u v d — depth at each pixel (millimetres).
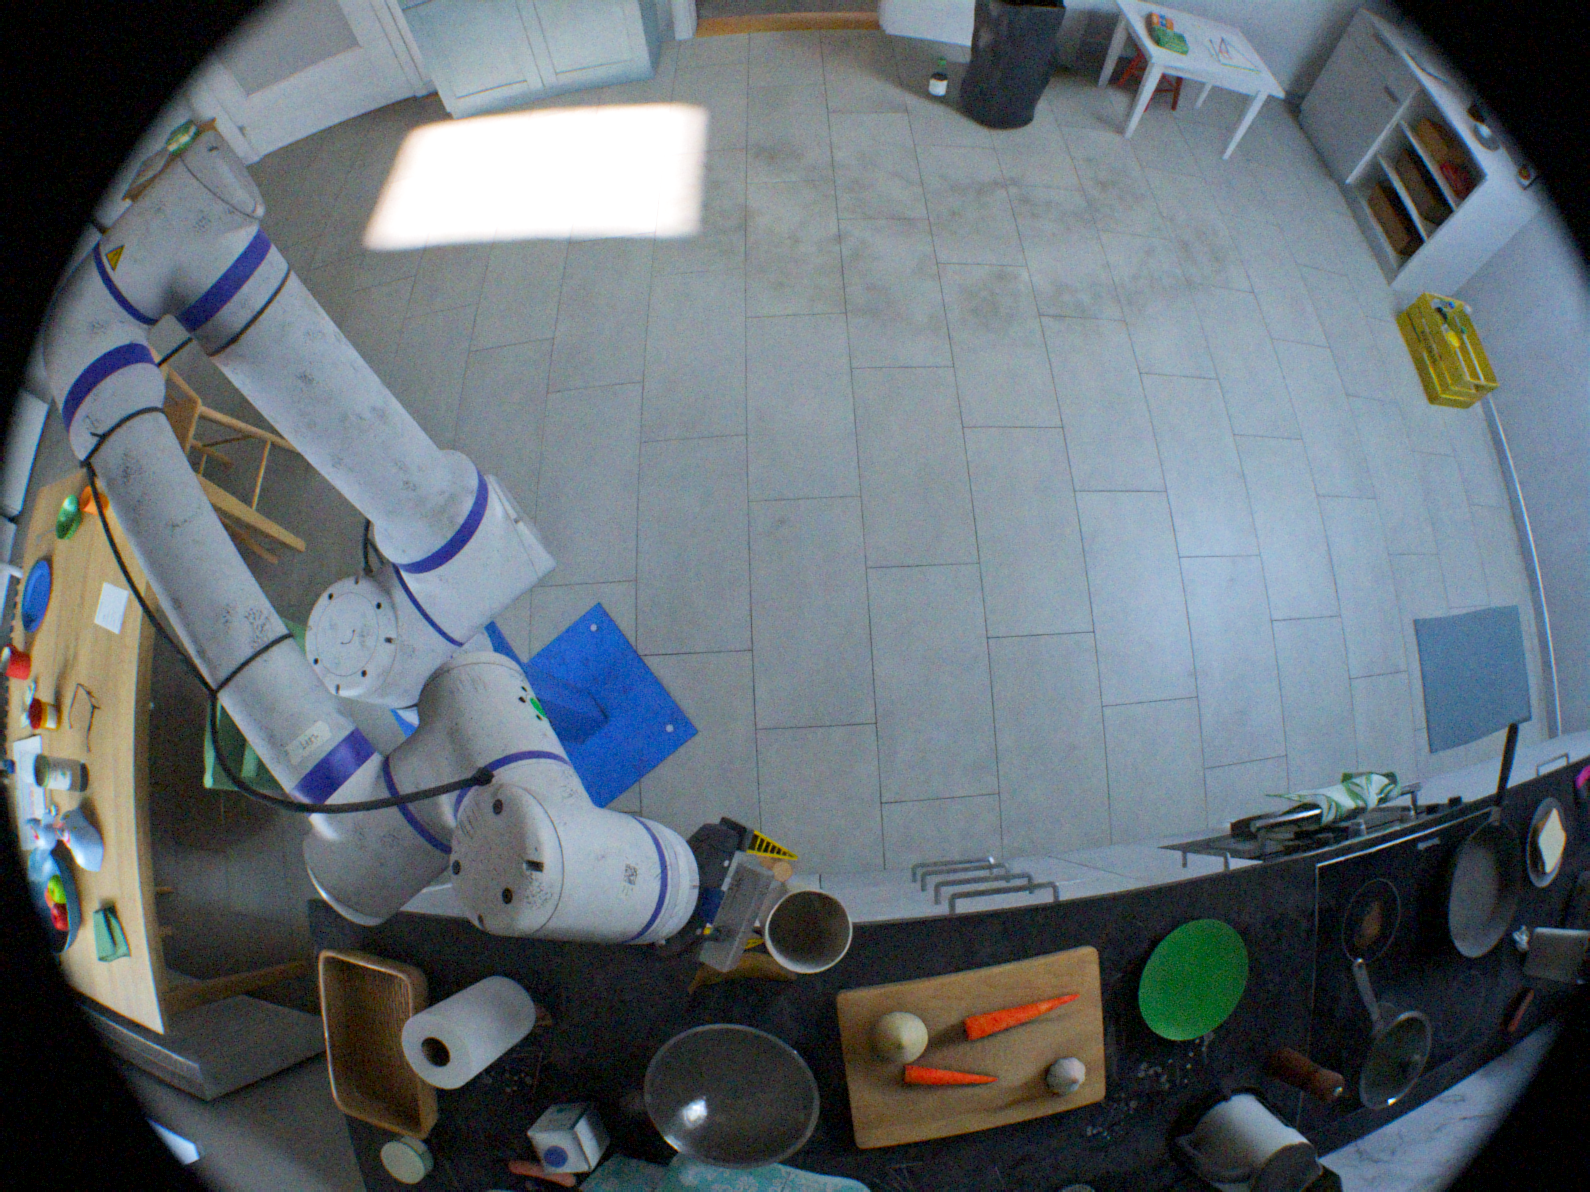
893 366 2116
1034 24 1826
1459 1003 887
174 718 1852
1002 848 1839
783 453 2051
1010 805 1861
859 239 2219
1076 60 2505
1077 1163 864
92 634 1166
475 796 453
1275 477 2072
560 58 2182
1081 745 1894
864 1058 887
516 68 2180
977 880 1186
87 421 357
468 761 478
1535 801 973
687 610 1956
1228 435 2097
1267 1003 915
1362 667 1946
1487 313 2014
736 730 1893
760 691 1915
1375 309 2260
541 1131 774
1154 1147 866
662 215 2240
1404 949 919
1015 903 1114
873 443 2061
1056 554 2002
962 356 2128
